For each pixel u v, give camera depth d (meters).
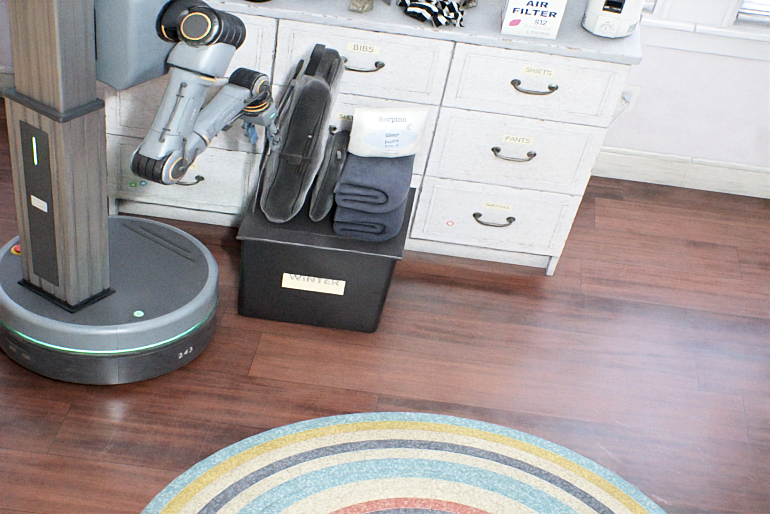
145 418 2.965
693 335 3.442
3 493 2.735
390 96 3.147
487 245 3.507
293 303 3.238
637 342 3.391
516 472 2.944
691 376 3.299
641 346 3.379
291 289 3.196
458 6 3.024
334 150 3.023
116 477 2.807
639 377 3.274
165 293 2.985
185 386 3.068
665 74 3.757
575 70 3.028
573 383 3.227
